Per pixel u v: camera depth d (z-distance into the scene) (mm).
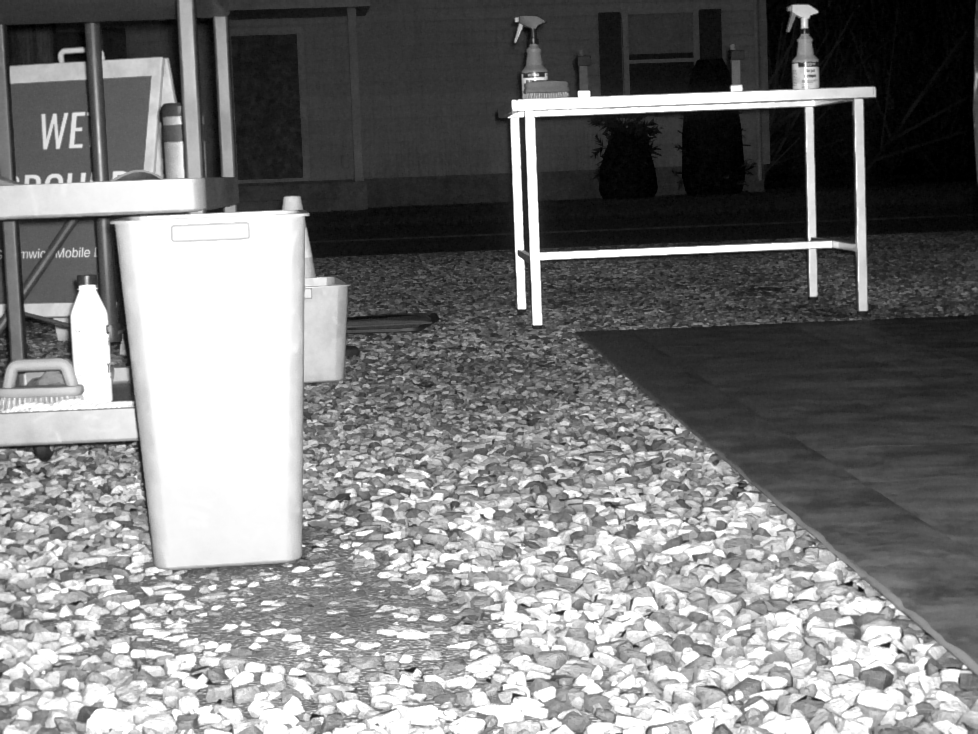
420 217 20982
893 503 2864
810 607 2270
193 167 3039
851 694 1907
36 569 2668
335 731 1828
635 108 6987
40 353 6157
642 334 5890
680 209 20332
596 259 10833
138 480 3429
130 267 2536
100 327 3383
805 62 6693
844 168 49765
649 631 2197
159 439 2571
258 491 2597
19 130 6095
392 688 1979
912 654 2075
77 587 2538
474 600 2388
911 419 3774
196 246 2541
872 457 3320
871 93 6222
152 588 2505
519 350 5584
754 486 3140
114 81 6029
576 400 4364
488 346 5766
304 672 2072
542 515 2924
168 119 3530
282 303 2565
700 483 3205
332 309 4872
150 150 5946
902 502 2872
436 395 4575
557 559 2674
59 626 2323
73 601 2474
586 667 2030
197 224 2523
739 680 1971
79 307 3378
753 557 2596
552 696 1953
